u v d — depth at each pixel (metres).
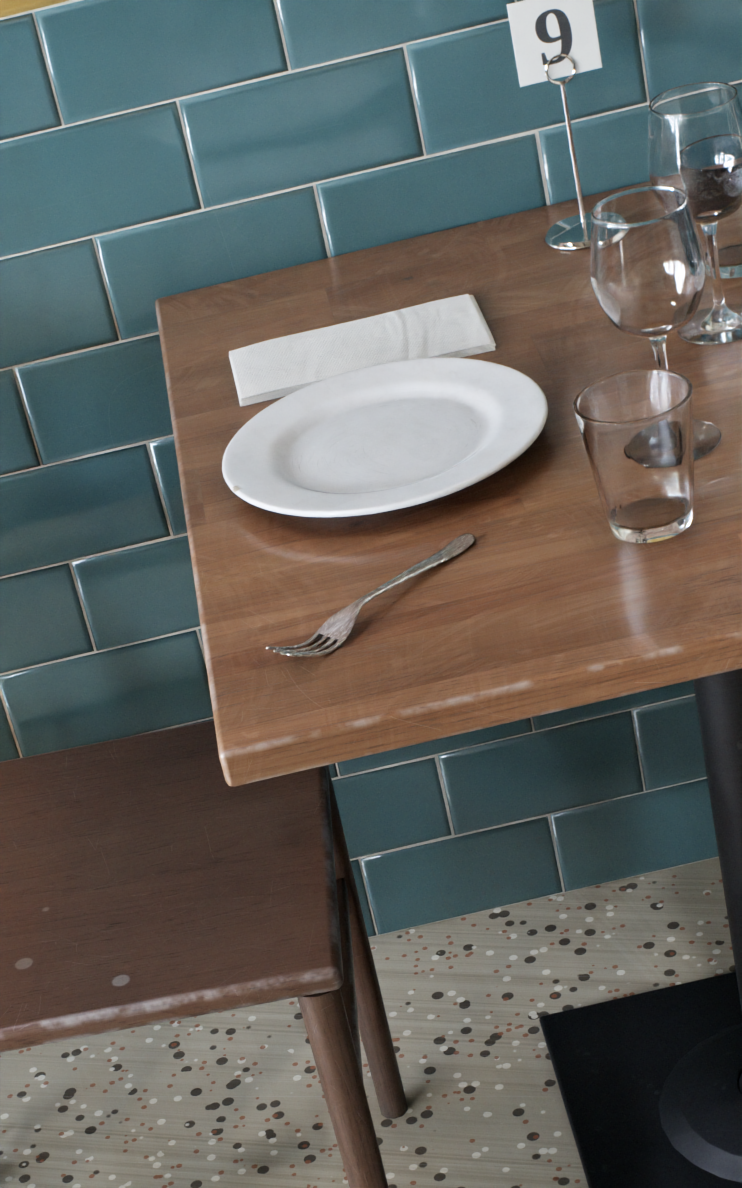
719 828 2.184
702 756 2.640
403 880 2.686
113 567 2.461
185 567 2.469
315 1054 1.970
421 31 2.217
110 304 2.323
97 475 2.409
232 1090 2.560
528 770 2.628
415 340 2.099
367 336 2.124
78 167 2.251
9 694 2.523
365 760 2.603
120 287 2.313
